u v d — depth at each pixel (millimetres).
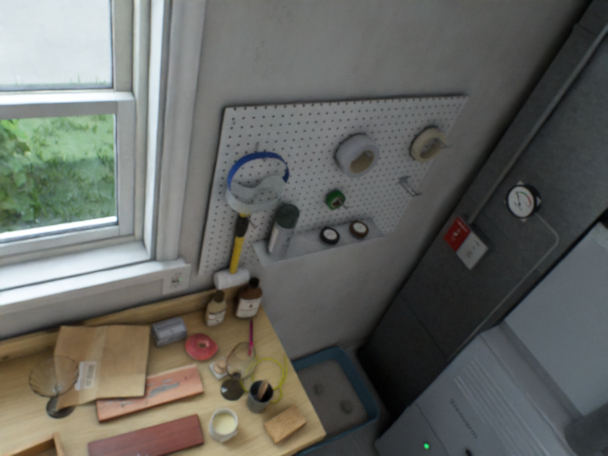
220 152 1135
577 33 1341
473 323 1859
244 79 1043
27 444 1131
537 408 1483
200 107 1042
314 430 1409
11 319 1248
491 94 1524
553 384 1533
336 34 1070
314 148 1282
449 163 1716
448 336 1989
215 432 1282
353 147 1285
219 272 1462
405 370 2275
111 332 1381
